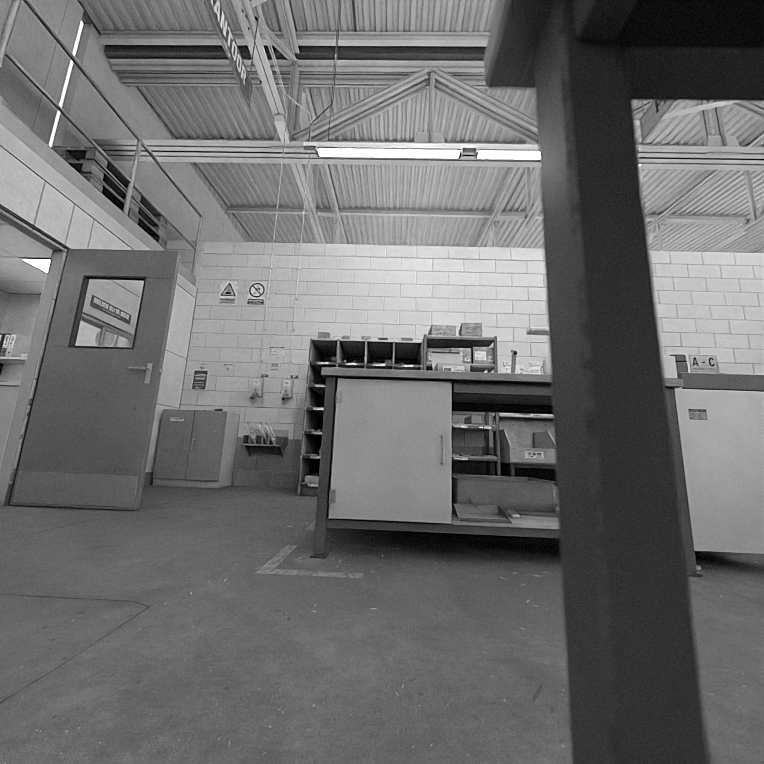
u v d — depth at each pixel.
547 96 0.281
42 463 2.581
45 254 3.862
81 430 2.622
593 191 0.235
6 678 0.722
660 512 0.195
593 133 0.244
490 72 0.339
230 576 1.333
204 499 3.177
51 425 2.634
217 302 4.856
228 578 1.313
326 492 1.662
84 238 3.112
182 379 4.622
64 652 0.818
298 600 1.147
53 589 1.157
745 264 4.787
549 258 0.267
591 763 0.193
